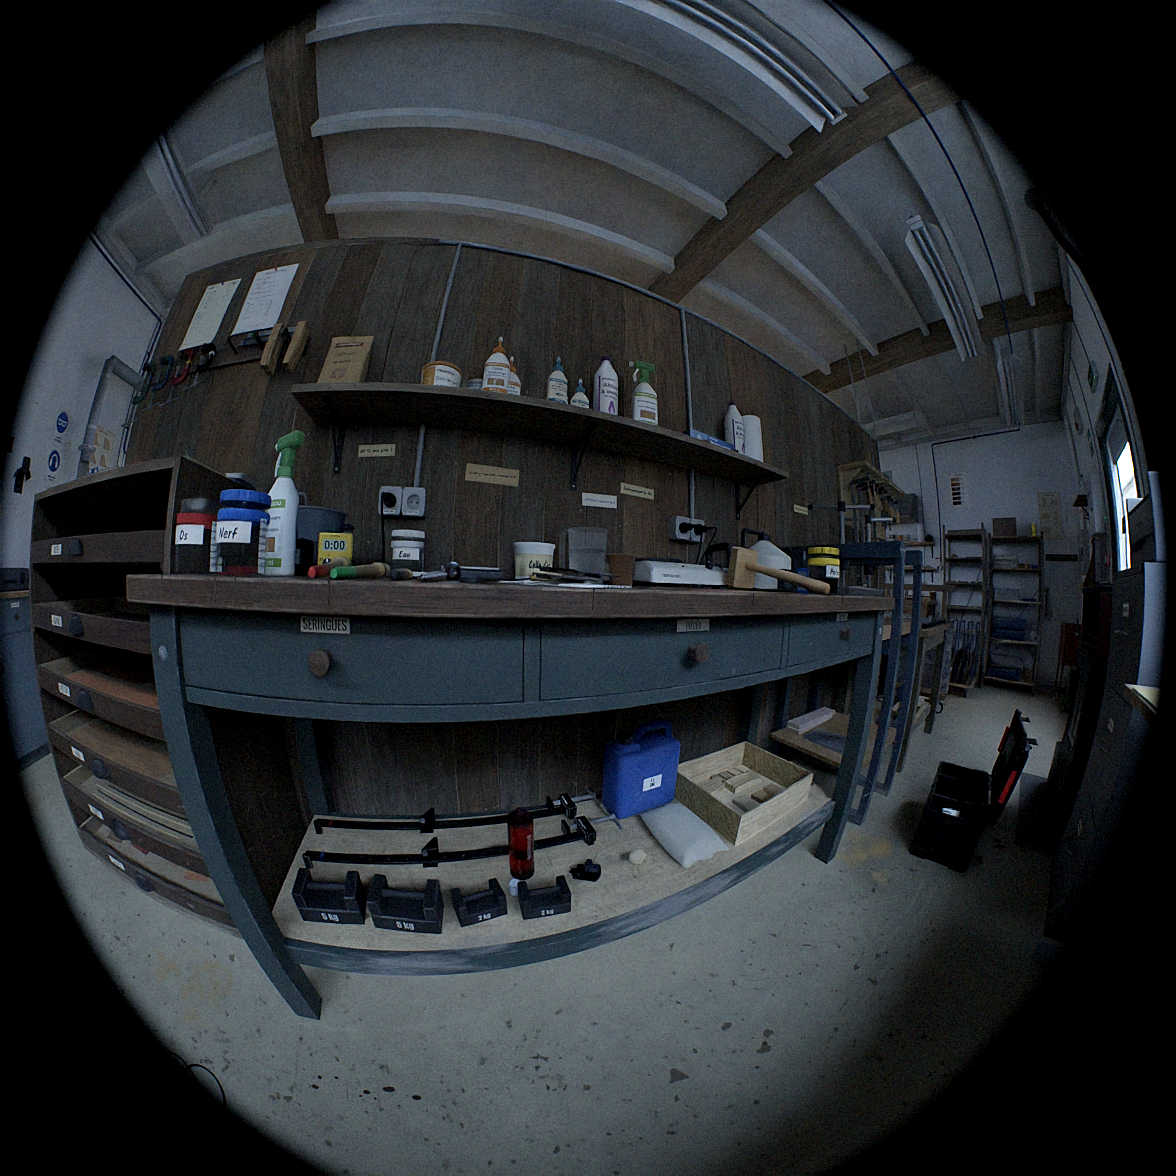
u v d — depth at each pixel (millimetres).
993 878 333
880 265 1188
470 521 1010
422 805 963
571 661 471
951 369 1689
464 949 460
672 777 1015
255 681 312
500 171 1132
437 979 510
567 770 1147
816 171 713
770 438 1491
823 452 1691
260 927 264
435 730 983
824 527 1683
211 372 615
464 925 515
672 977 560
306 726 736
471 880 658
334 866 572
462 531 1002
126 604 477
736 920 715
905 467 3299
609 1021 448
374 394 715
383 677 381
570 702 472
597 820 912
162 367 477
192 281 464
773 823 847
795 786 884
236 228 714
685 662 542
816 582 672
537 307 1053
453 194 1237
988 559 2189
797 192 889
